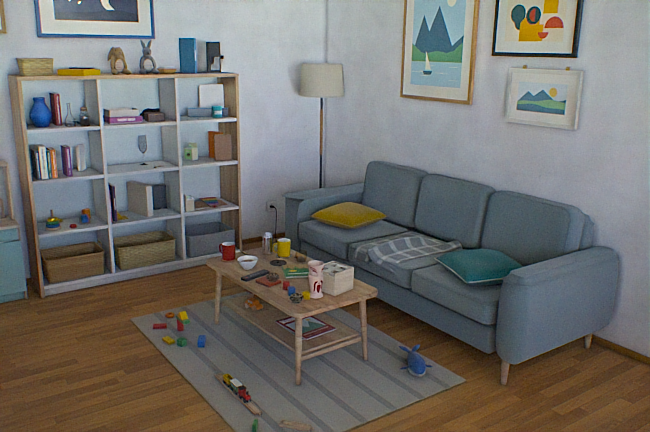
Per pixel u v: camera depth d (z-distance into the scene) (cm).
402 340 369.9
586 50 350.1
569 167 369.1
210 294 434.1
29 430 279.5
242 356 346.9
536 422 290.5
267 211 551.3
